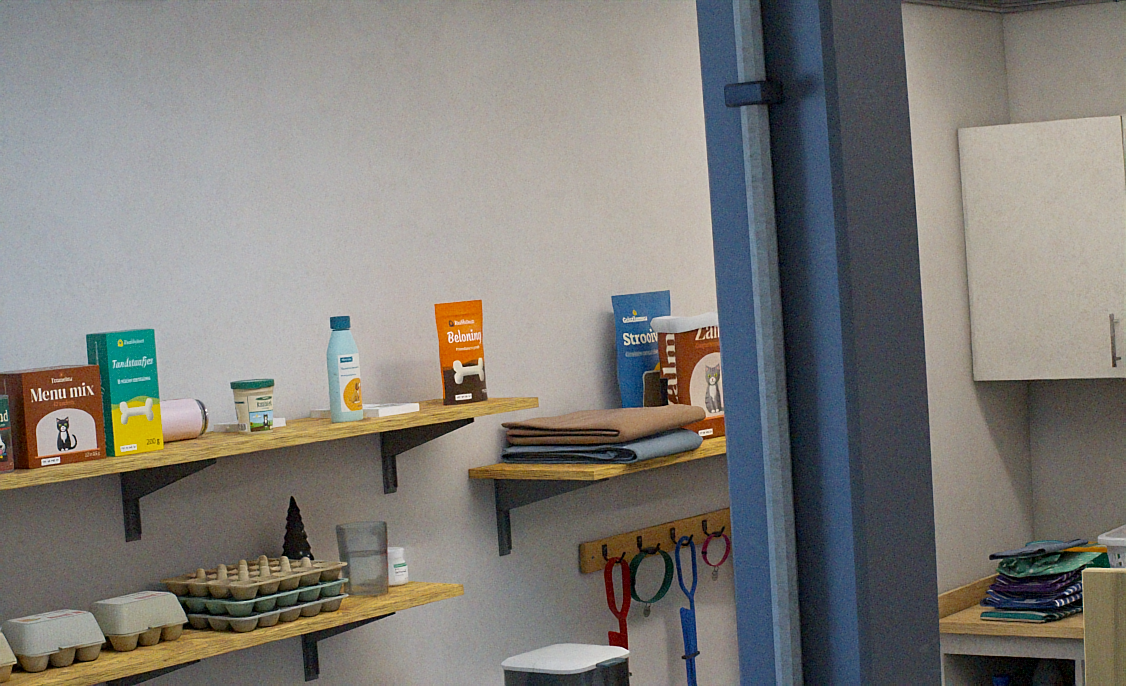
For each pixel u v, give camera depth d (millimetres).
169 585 3470
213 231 3648
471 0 4190
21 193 3326
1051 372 5596
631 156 4584
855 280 1325
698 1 1367
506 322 4248
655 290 4638
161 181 3558
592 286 4466
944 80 5694
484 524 4180
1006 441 5918
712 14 1361
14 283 3311
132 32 3512
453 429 3878
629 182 4576
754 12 1324
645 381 4470
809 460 1342
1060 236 5550
